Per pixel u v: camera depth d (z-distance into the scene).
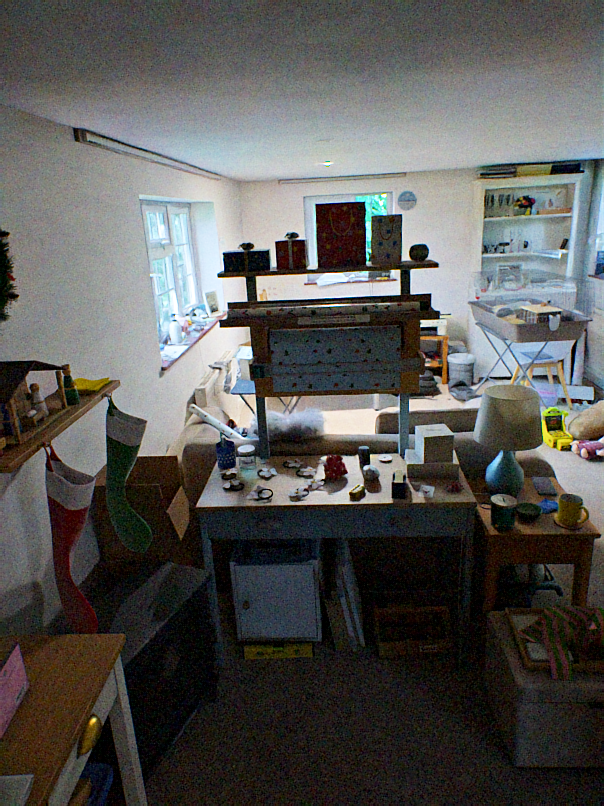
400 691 2.156
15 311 1.694
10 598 1.628
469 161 4.739
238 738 2.000
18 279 1.716
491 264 5.855
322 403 5.452
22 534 1.695
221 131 2.368
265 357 2.274
